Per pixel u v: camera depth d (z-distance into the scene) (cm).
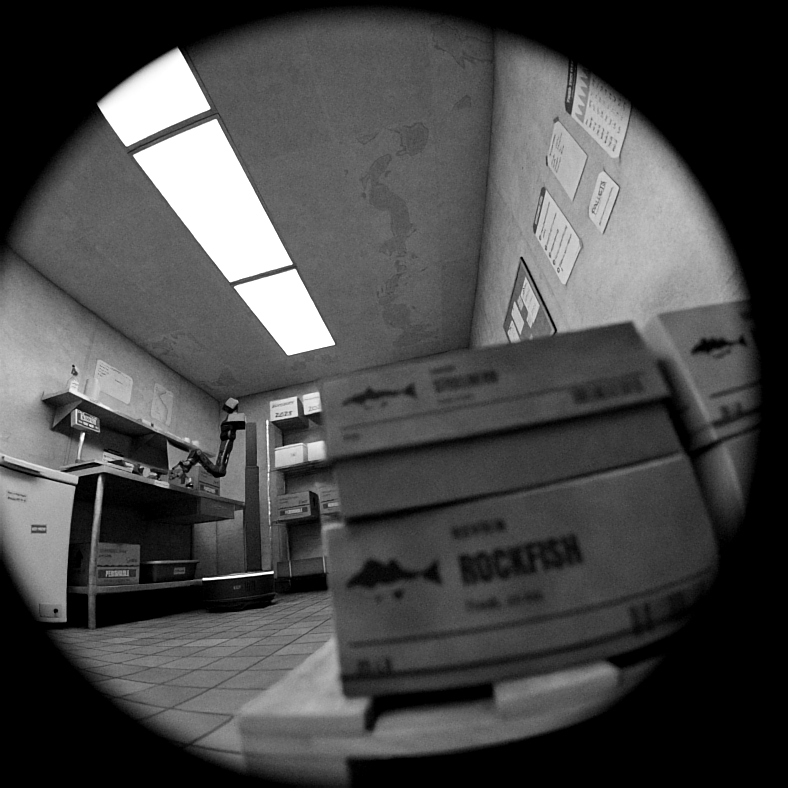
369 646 30.5
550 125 130.1
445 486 34.4
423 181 223.1
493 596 29.9
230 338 349.3
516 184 182.1
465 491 33.9
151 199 203.8
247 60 144.7
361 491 35.4
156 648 116.3
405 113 181.3
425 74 162.4
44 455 215.5
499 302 267.4
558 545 30.3
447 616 30.1
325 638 116.4
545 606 28.6
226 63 143.8
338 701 28.6
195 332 332.2
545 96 124.9
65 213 195.9
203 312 308.6
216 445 440.5
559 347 37.7
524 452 34.5
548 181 147.5
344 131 187.0
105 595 235.0
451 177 222.3
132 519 282.6
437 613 30.4
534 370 37.1
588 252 132.4
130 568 205.9
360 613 31.8
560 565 29.6
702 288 79.8
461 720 24.8
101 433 270.4
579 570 29.1
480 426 35.5
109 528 256.7
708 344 34.3
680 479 29.9
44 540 152.5
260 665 89.3
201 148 181.0
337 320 347.2
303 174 208.0
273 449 426.7
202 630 154.4
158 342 336.5
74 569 184.3
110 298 272.4
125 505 272.4
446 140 198.4
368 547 34.1
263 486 410.4
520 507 32.5
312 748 25.0
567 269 152.4
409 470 35.5
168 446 307.0
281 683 35.0
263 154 192.2
